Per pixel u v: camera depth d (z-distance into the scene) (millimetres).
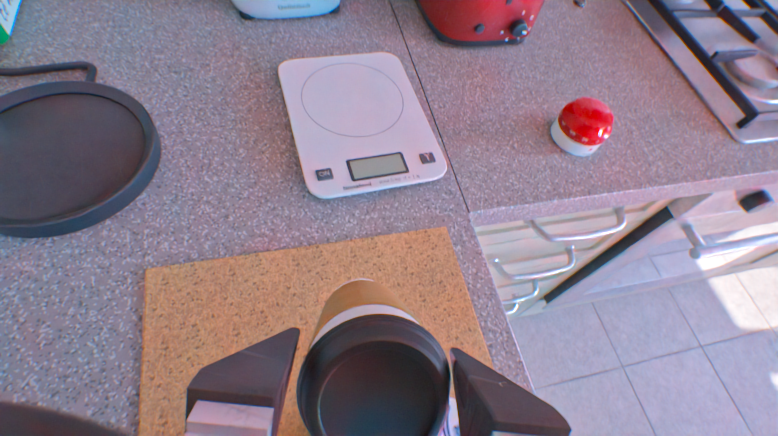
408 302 397
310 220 429
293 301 381
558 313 1419
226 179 438
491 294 417
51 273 364
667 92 631
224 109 486
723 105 625
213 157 450
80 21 523
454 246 439
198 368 341
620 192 514
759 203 665
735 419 1324
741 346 1460
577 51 650
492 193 482
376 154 463
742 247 739
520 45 636
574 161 528
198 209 416
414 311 393
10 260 364
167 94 485
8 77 463
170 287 371
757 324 1516
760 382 1402
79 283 363
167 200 416
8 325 338
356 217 439
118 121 436
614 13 724
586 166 527
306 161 444
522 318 1390
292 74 506
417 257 423
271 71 529
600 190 510
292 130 464
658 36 696
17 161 396
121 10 544
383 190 461
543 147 532
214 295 373
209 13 567
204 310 365
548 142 538
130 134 430
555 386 1292
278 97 508
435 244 434
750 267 1459
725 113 616
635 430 1260
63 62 476
